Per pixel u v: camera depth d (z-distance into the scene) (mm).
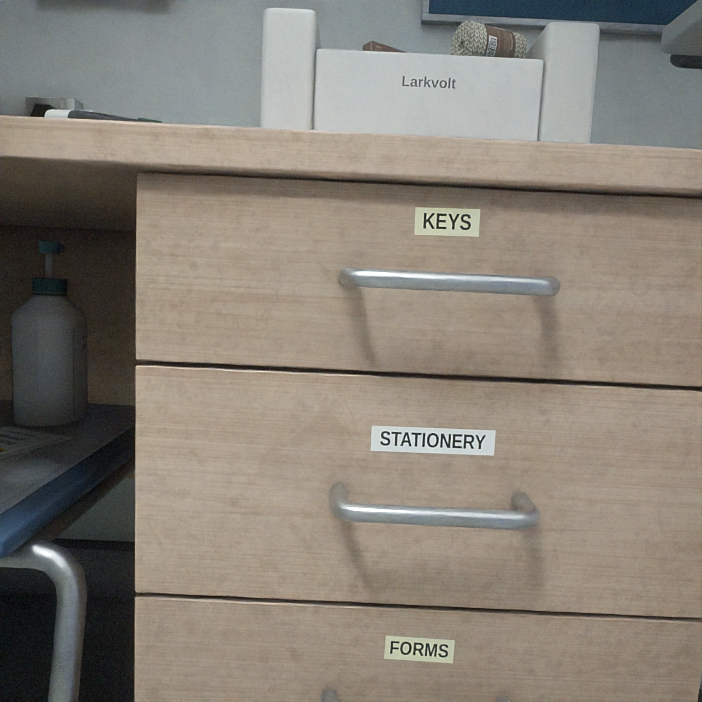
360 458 400
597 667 417
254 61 1027
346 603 417
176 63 1028
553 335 389
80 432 662
